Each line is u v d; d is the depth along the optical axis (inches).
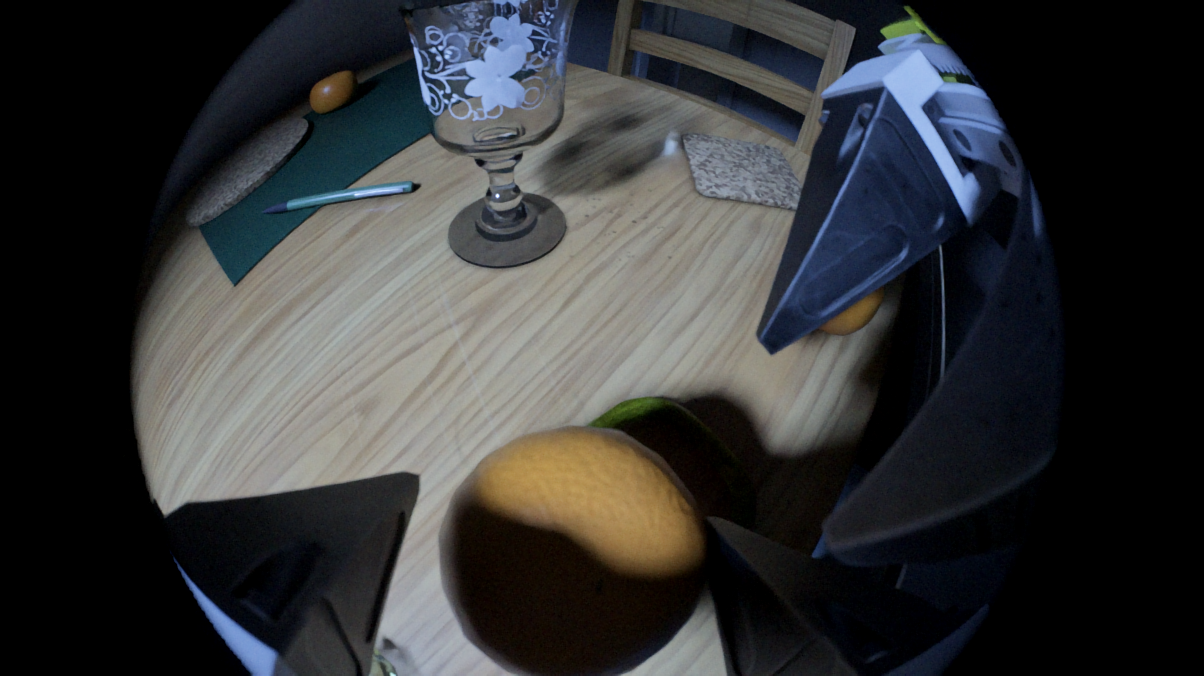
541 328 8.46
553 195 10.86
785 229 10.85
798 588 2.43
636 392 7.82
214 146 13.13
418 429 7.12
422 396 7.48
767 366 8.31
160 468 5.46
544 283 9.11
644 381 7.95
